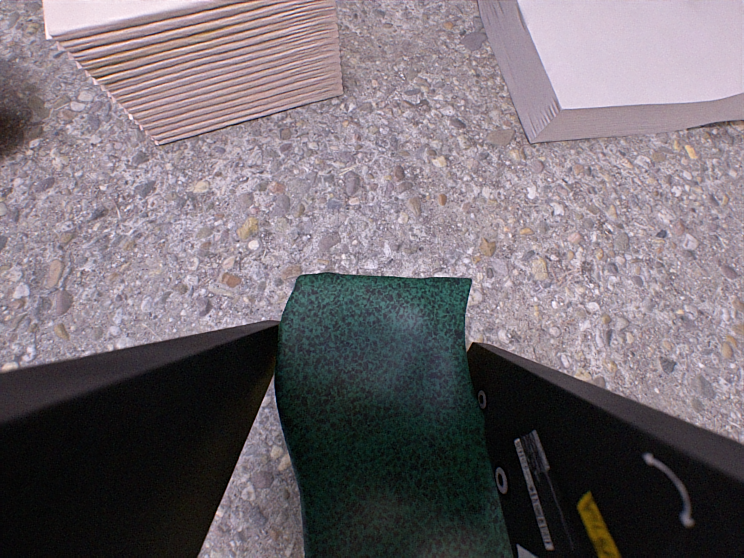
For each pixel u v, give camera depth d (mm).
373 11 161
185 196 119
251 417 73
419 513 70
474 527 69
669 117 136
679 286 122
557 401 50
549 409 52
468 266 118
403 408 77
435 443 75
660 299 119
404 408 77
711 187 139
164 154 124
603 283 120
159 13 86
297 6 99
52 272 106
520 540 57
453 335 83
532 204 129
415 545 68
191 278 109
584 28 135
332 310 83
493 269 118
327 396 76
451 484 72
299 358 79
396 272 115
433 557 67
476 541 68
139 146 125
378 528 70
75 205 115
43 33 140
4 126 123
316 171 127
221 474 60
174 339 54
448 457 74
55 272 106
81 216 114
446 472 73
